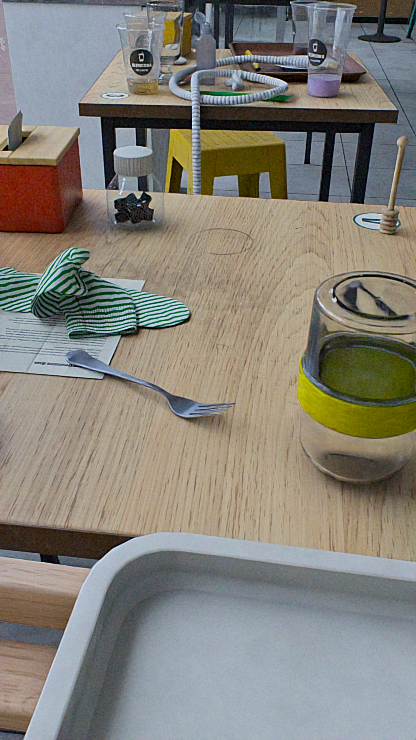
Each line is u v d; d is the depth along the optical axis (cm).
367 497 46.6
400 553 42.6
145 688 30.4
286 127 138.5
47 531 44.2
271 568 33.9
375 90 145.7
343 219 86.9
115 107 134.0
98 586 32.3
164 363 59.6
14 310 66.2
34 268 74.4
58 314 66.1
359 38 633.1
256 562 33.8
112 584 32.8
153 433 51.8
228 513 45.2
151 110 134.1
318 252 78.7
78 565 133.0
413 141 369.4
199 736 28.6
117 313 65.1
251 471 48.5
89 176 237.5
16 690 32.0
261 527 44.2
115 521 44.5
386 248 79.8
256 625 33.1
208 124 138.7
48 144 81.0
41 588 32.8
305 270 74.8
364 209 89.8
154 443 50.9
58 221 81.1
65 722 27.5
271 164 209.3
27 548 45.3
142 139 191.1
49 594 32.7
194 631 32.7
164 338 62.9
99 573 32.9
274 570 33.9
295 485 47.4
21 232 82.2
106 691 30.2
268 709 29.6
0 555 134.7
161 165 251.3
